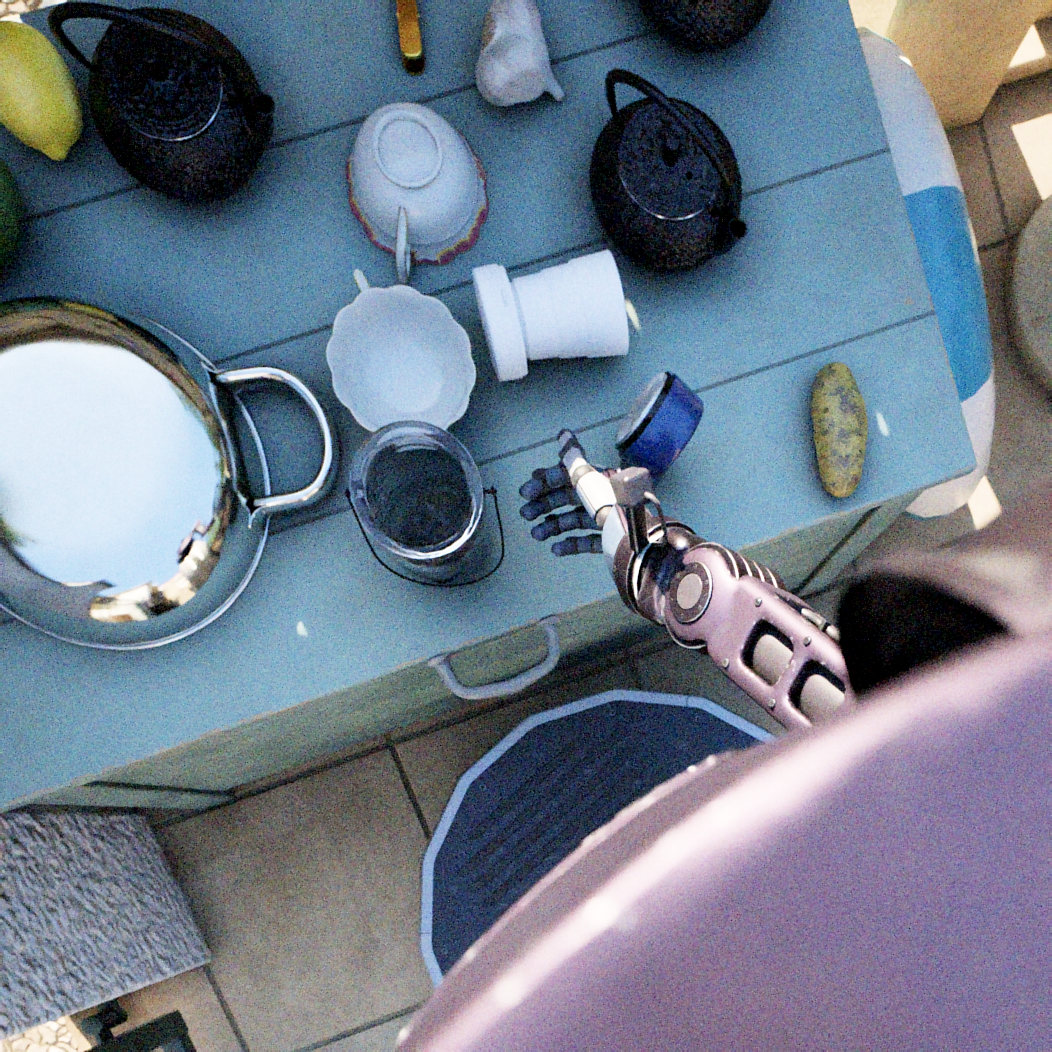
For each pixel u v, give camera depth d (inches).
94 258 30.20
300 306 31.23
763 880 4.65
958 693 4.68
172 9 28.28
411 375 31.69
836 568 49.84
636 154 29.70
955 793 4.72
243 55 29.94
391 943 54.94
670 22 30.25
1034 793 4.78
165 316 30.72
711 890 4.63
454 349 31.05
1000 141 53.01
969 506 55.84
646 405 28.40
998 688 4.69
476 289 30.29
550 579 33.63
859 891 4.73
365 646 33.10
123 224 30.18
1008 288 53.69
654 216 30.34
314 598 32.63
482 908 45.92
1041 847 4.83
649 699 45.56
